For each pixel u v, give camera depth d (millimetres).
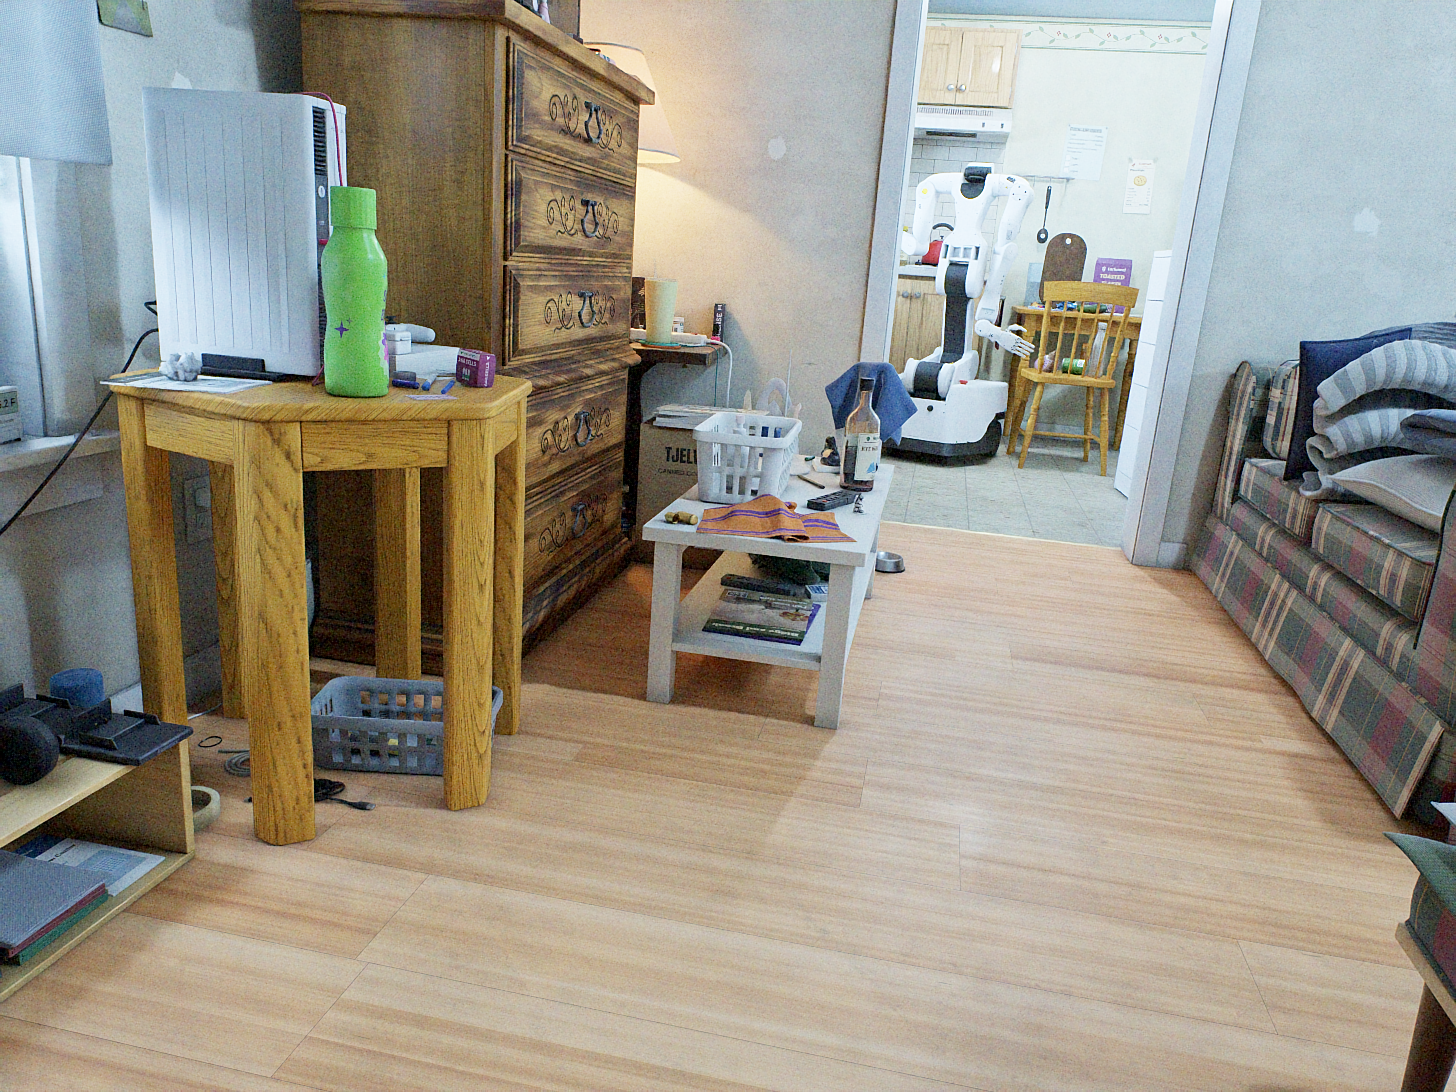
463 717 1563
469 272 1898
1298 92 2981
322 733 1666
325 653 2130
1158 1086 1147
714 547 1920
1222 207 3068
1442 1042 1095
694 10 3127
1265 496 2764
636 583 2783
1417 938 1078
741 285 3314
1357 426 2333
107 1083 1045
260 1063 1085
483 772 1607
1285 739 2096
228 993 1180
